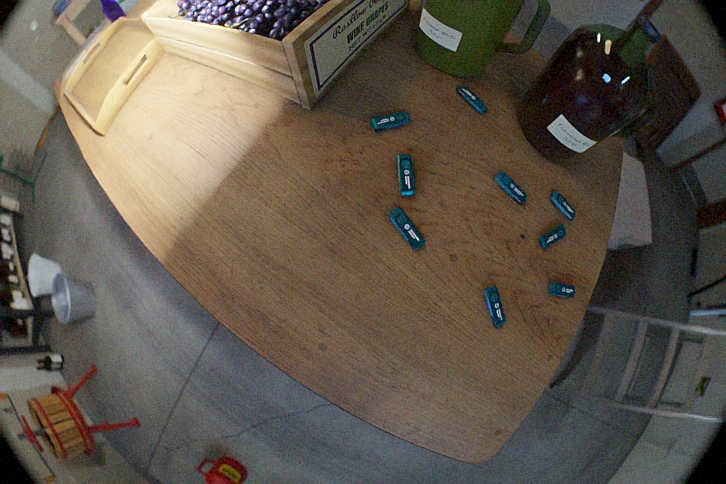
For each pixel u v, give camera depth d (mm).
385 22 411
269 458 952
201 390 1005
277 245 372
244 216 378
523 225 377
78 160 1208
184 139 400
